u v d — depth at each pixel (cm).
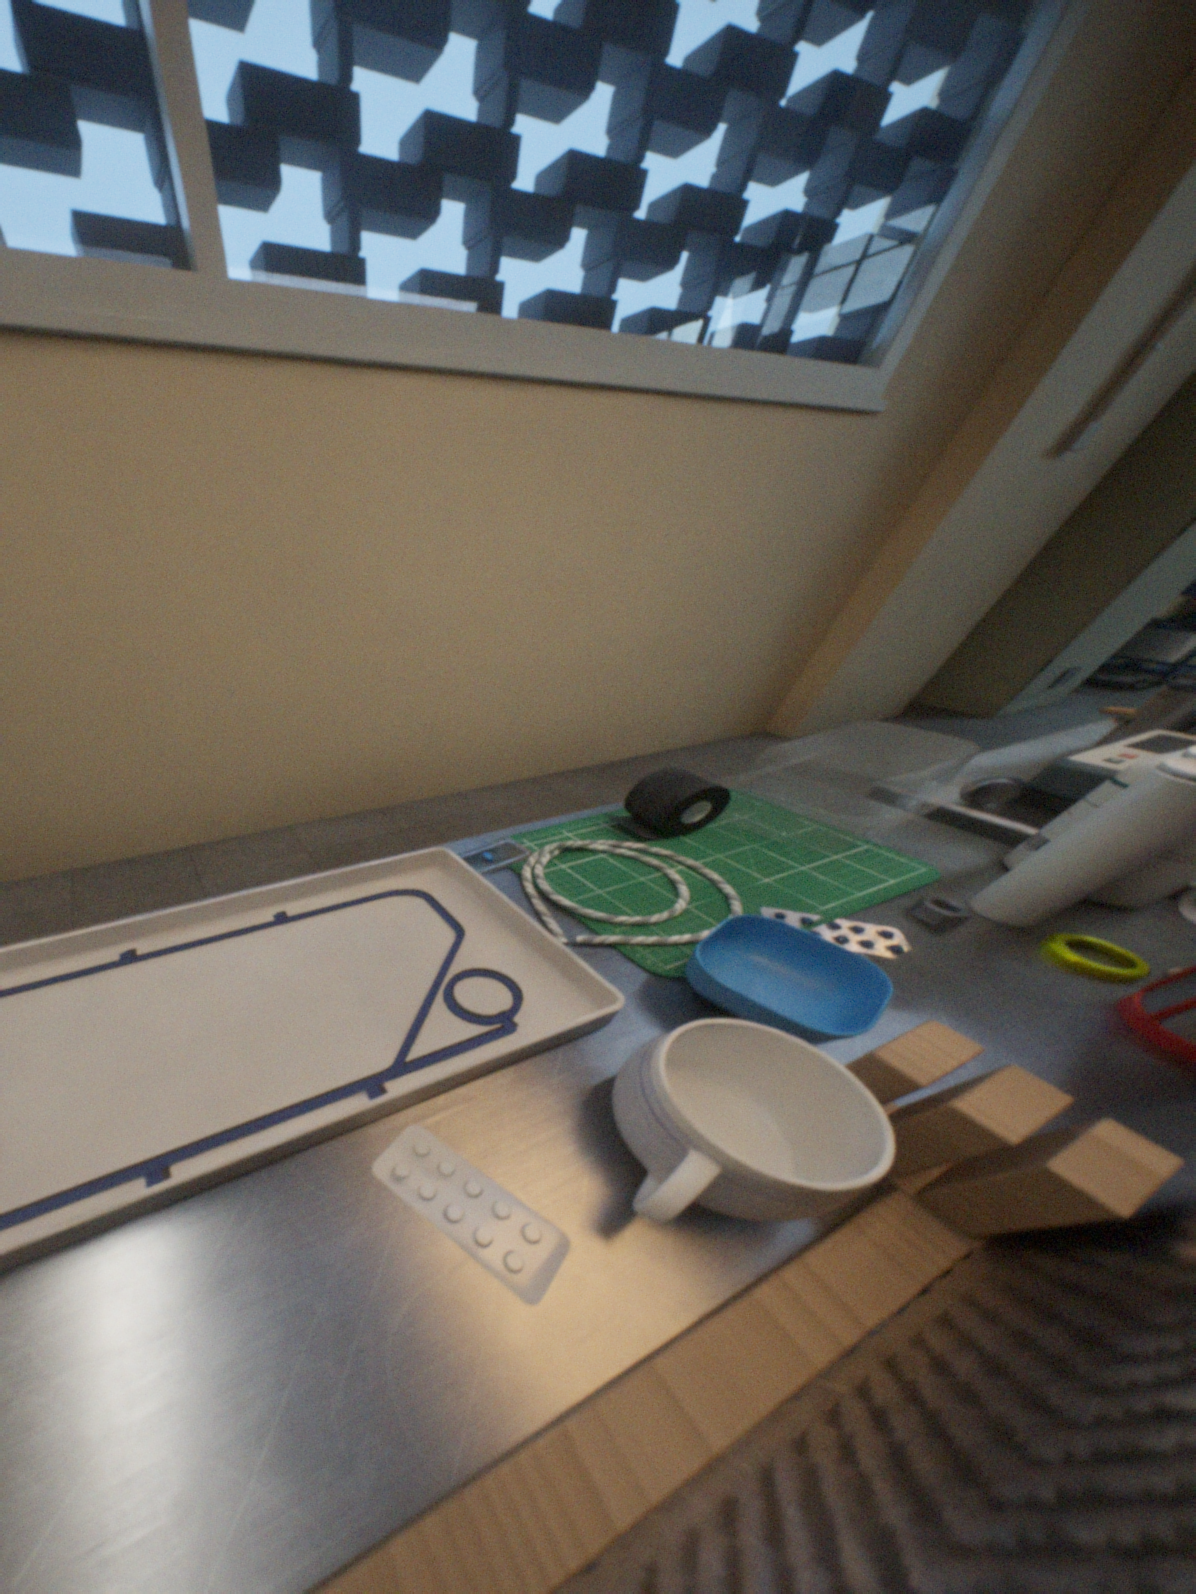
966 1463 12.8
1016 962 38.2
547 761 243.6
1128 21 126.8
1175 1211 18.0
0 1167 26.3
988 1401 14.2
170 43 80.9
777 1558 12.9
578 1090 29.9
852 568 229.5
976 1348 16.5
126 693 148.8
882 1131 21.2
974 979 36.8
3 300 92.0
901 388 174.8
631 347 134.7
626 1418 18.3
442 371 124.0
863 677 271.3
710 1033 27.3
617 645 208.4
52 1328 21.2
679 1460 17.5
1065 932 40.9
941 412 188.1
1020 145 136.9
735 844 52.2
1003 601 293.1
